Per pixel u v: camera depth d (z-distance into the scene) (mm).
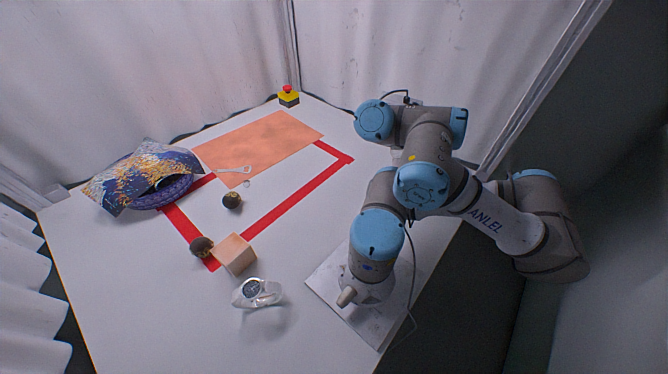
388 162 806
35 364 372
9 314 384
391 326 460
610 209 1106
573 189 1473
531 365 999
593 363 744
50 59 571
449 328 1287
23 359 358
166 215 638
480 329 1287
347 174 762
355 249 368
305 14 905
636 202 974
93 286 509
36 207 630
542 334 1047
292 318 475
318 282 515
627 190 1071
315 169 775
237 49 866
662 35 957
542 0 494
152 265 543
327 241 595
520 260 307
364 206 440
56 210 643
